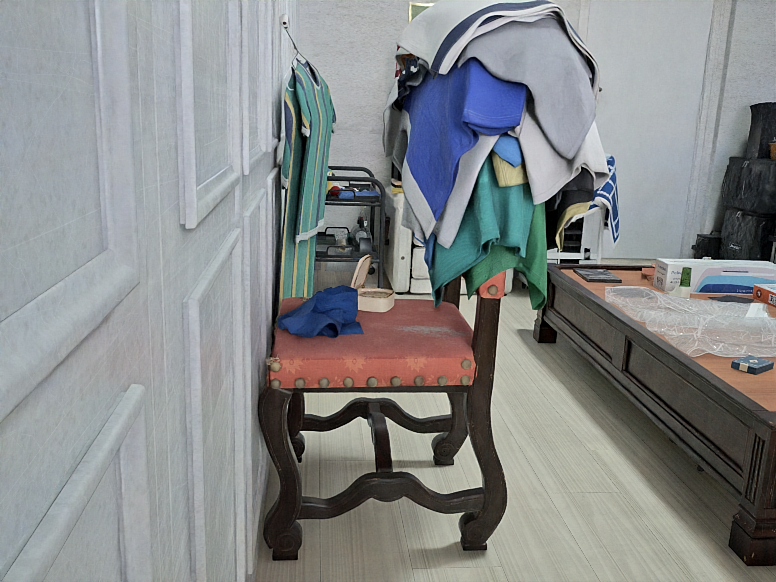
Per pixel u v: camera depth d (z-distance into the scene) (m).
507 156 1.303
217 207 0.847
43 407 0.306
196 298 0.630
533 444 2.160
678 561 1.614
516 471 1.994
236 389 1.025
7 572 0.259
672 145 4.862
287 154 1.843
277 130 1.947
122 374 0.433
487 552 1.622
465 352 1.519
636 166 4.875
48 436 0.312
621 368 2.320
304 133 1.884
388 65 4.580
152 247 0.509
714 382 1.757
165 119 0.548
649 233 4.995
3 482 0.267
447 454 2.000
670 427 1.997
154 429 0.524
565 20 1.313
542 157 1.301
